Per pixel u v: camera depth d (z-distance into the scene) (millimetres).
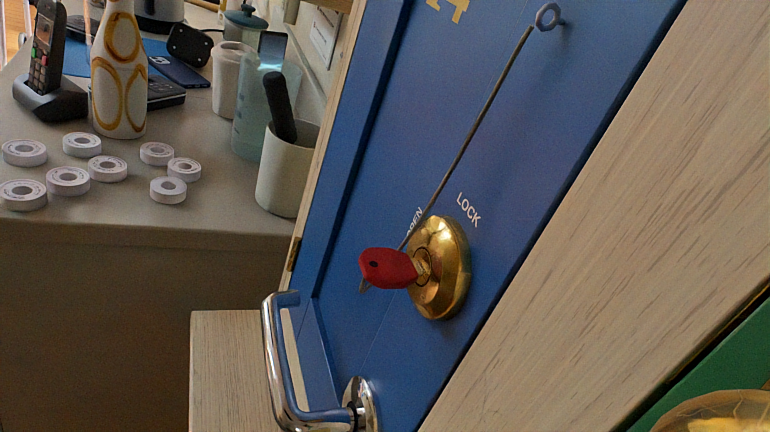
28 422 759
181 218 631
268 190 687
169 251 641
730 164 127
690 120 137
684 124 139
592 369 162
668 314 139
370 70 370
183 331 743
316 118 906
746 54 125
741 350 121
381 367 315
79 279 623
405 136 321
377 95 361
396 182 329
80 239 576
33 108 694
